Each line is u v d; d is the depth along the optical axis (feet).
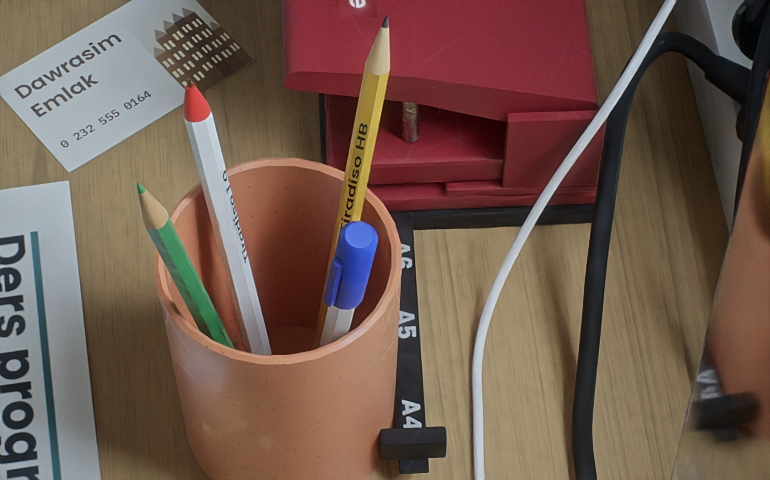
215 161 2.108
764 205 1.350
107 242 2.523
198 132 2.075
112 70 2.666
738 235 1.428
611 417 2.391
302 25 2.338
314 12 2.351
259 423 2.164
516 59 2.376
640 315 2.466
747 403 1.450
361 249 1.917
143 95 2.644
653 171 2.581
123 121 2.621
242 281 2.244
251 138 2.609
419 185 2.497
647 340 2.447
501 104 2.368
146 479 2.348
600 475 2.350
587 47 2.419
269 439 2.190
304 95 2.646
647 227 2.535
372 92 2.021
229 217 2.170
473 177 2.471
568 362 2.431
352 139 2.086
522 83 2.359
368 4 2.365
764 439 1.411
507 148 2.410
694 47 2.450
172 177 2.576
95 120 2.622
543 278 2.495
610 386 2.413
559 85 2.372
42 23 2.711
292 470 2.250
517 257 2.511
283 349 2.422
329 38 2.334
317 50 2.322
